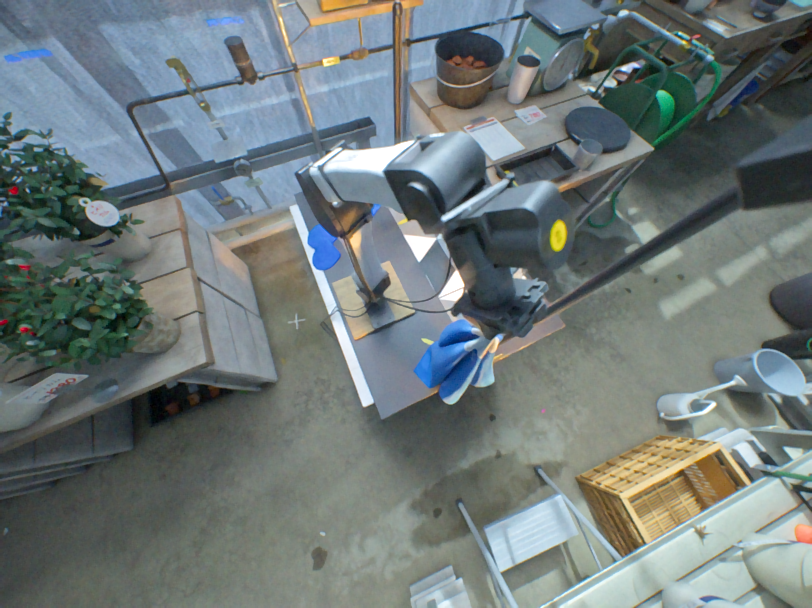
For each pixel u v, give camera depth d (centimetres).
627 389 141.0
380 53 121.8
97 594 104.1
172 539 111.2
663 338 153.1
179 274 94.3
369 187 30.5
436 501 118.8
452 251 28.0
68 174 64.9
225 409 131.6
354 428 129.8
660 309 160.5
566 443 129.8
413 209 25.1
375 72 127.7
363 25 111.0
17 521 112.4
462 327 49.9
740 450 112.9
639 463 116.6
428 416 132.9
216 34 94.4
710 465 112.5
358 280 63.1
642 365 146.4
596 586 69.7
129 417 127.1
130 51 89.3
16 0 73.0
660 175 207.3
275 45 103.0
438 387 70.6
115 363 81.4
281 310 153.4
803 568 61.5
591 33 125.6
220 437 126.6
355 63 120.4
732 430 134.3
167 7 84.9
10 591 103.9
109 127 102.3
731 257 177.5
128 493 117.0
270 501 117.2
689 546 73.5
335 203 41.9
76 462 108.5
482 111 106.6
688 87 137.8
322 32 106.2
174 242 99.6
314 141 136.2
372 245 53.5
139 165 116.3
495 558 94.9
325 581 107.2
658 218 189.5
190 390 132.5
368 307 76.8
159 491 117.6
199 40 93.5
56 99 90.3
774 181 13.1
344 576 108.0
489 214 22.1
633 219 188.5
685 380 143.7
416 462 124.7
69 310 56.7
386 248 88.1
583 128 100.2
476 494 120.3
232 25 93.8
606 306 160.3
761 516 76.8
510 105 108.7
